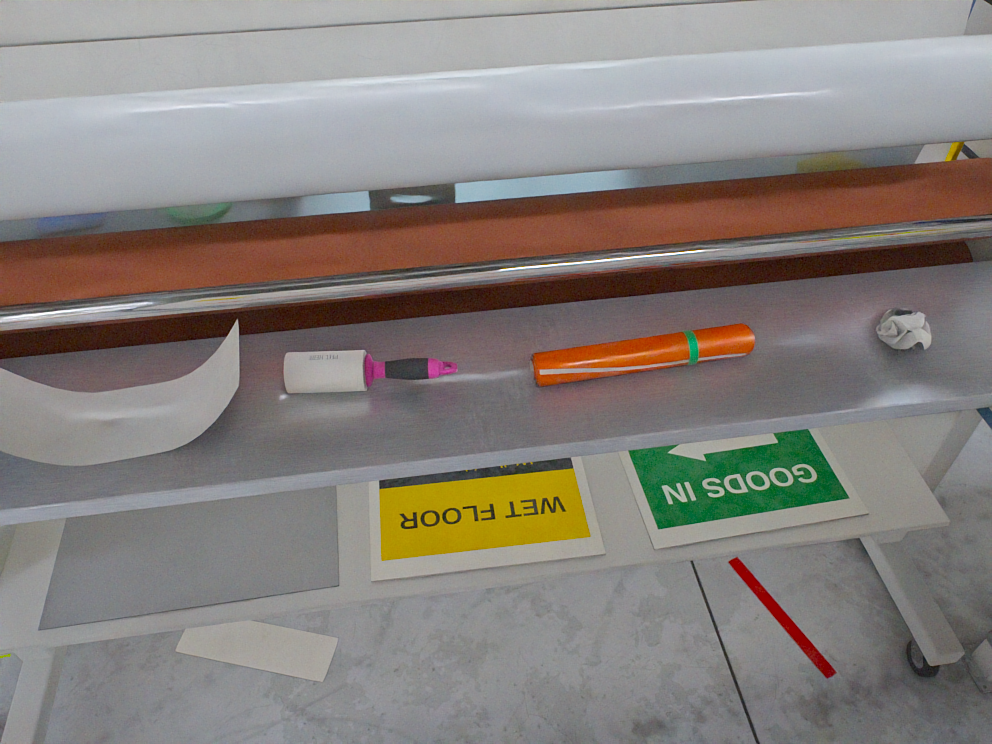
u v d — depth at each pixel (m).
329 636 1.727
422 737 1.579
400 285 0.903
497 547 1.424
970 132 0.887
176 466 0.929
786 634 1.729
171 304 0.876
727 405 0.994
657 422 0.975
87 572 1.394
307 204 1.308
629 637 1.725
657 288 1.168
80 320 0.871
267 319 1.115
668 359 1.012
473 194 1.328
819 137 0.858
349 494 1.513
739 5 0.998
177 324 1.105
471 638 1.725
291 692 1.643
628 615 1.761
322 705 1.624
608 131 0.815
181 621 1.331
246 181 0.794
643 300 1.137
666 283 1.171
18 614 1.341
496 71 0.814
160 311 0.878
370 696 1.637
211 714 1.612
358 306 1.130
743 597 1.791
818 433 1.609
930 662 1.577
